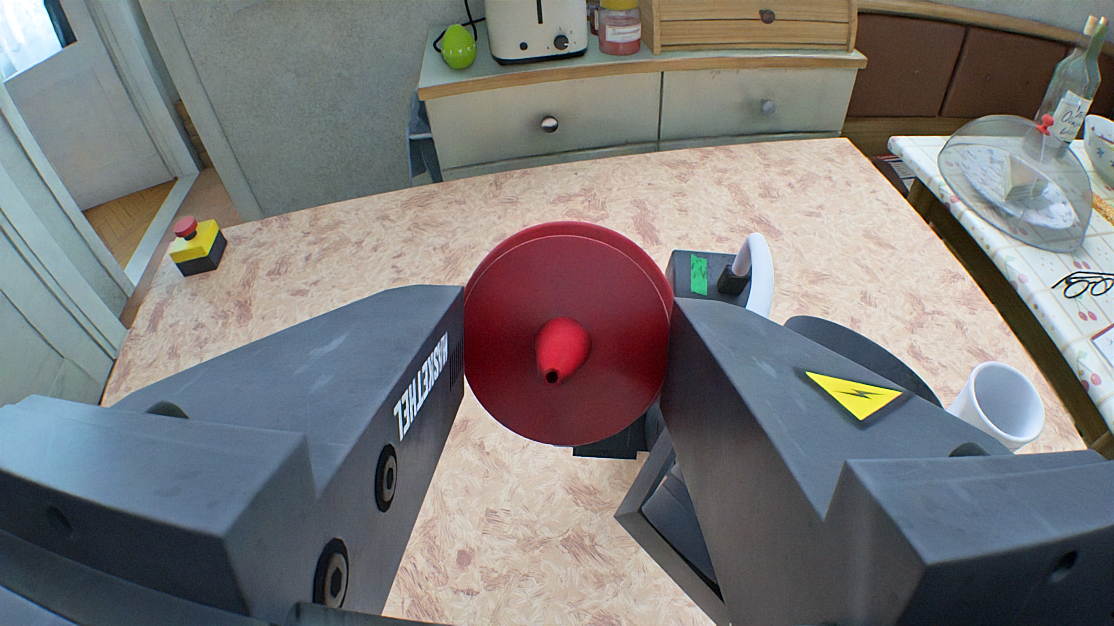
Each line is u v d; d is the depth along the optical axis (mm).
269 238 787
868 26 1015
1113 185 714
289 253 756
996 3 1016
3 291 1070
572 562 446
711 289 246
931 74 1116
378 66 1060
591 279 110
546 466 510
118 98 1977
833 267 659
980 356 544
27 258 1196
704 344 83
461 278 690
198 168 2407
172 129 2197
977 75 1116
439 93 801
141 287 1844
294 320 663
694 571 145
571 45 788
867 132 1293
